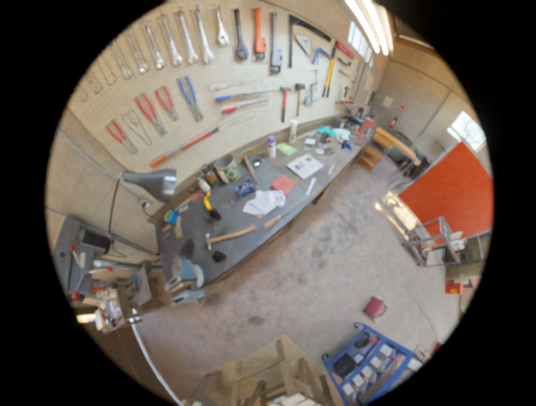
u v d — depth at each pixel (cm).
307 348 60.8
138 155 32.1
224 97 42.4
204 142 57.9
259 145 89.5
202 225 62.5
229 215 65.4
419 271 72.8
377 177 190.8
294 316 88.2
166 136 38.6
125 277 54.0
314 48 33.3
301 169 81.9
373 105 197.3
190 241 57.0
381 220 138.9
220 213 66.4
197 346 56.9
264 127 79.8
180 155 52.0
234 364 47.5
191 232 60.1
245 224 62.0
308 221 151.5
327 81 66.9
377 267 102.6
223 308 94.6
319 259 123.3
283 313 91.5
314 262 122.0
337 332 67.0
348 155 92.8
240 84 42.8
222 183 79.4
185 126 42.7
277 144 102.8
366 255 115.5
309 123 113.6
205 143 58.9
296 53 36.8
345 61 51.6
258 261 127.6
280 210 65.5
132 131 23.0
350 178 190.1
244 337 73.7
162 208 61.5
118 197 32.1
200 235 59.1
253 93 49.7
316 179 76.7
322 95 82.1
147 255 73.5
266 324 84.3
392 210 145.3
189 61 18.9
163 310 78.3
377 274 97.4
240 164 89.3
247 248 54.9
